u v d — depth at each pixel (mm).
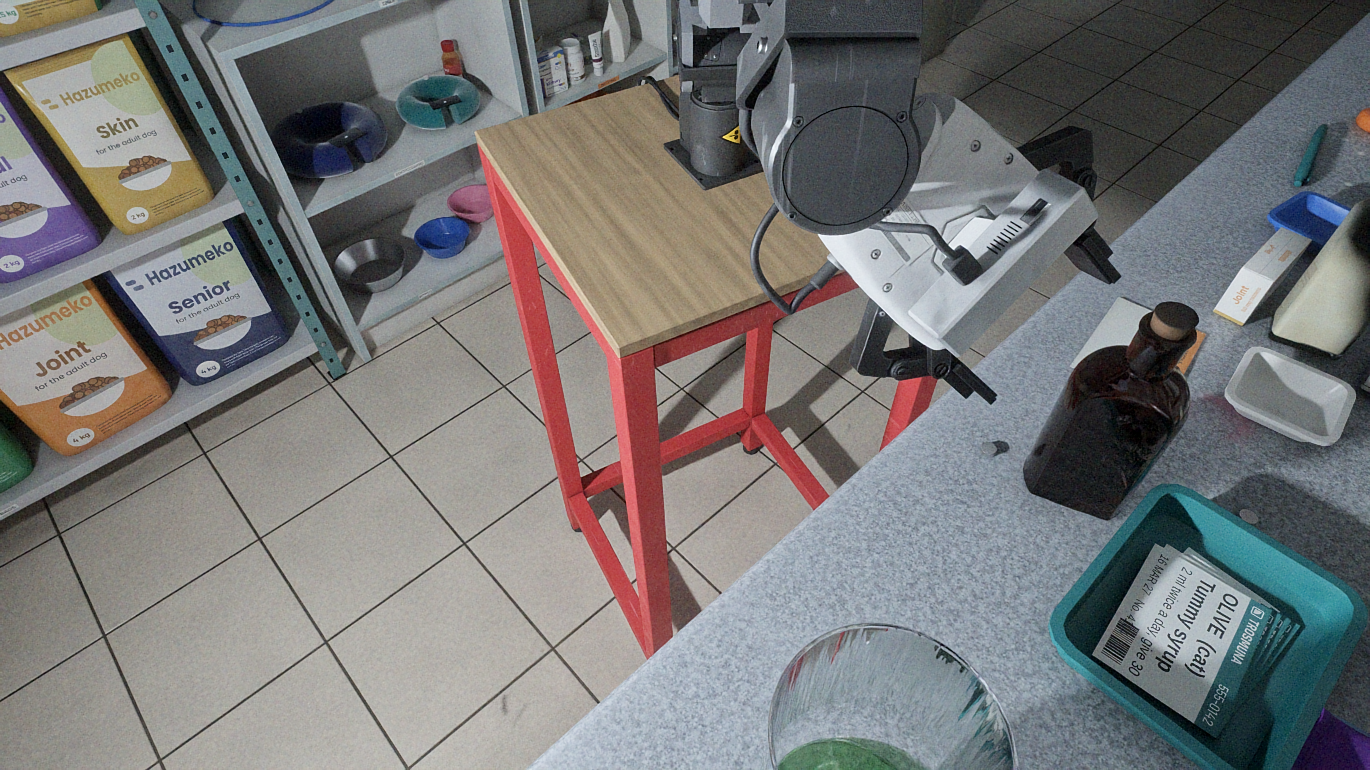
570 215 827
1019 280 362
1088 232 430
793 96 280
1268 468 587
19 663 1434
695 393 1837
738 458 1709
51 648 1452
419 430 1779
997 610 517
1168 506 550
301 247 1738
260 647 1445
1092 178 412
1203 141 2502
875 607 520
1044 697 479
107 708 1376
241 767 1307
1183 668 479
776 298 412
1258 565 524
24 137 1267
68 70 1276
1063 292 722
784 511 1617
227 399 1853
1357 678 483
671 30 2045
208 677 1410
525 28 1746
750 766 456
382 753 1317
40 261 1355
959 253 351
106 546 1594
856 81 278
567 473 1436
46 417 1503
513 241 1036
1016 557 542
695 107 814
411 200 2156
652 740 467
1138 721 468
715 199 841
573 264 774
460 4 1787
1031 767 453
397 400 1841
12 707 1381
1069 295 718
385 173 1691
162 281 1533
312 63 1781
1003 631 507
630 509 929
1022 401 635
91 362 1512
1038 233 350
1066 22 3088
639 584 1075
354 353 1946
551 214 829
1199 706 465
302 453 1742
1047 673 489
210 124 1393
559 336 1972
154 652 1443
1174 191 823
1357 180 828
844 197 306
